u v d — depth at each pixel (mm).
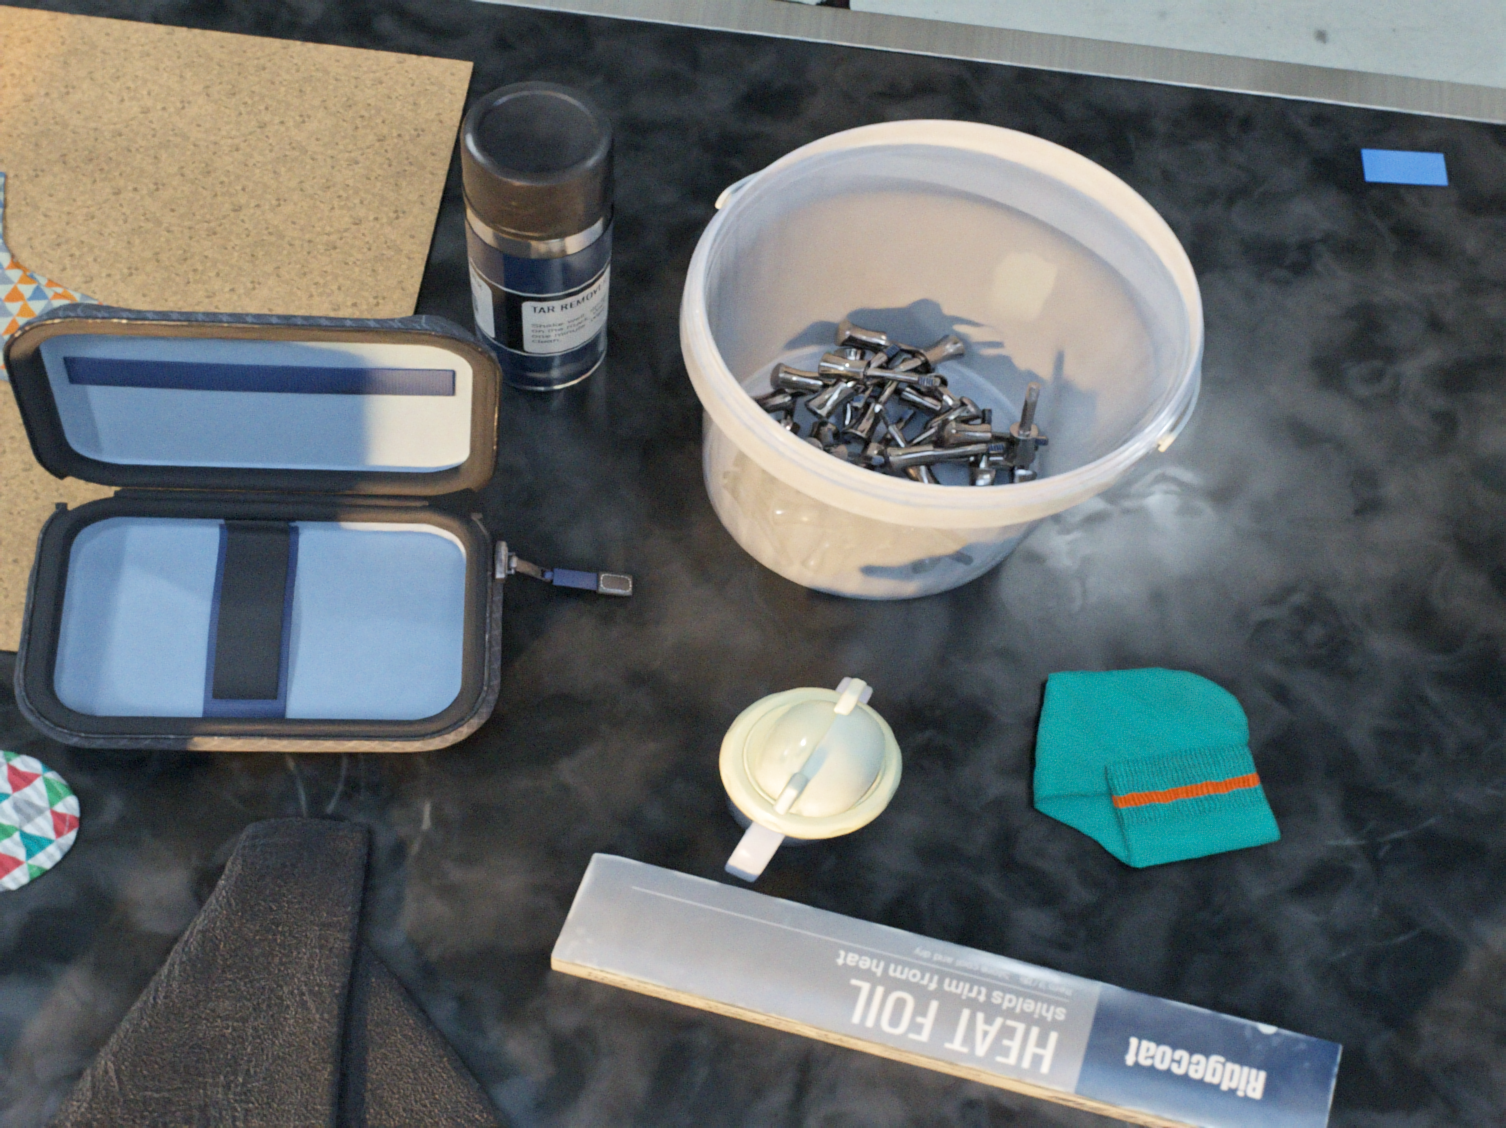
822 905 842
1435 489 954
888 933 786
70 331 750
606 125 757
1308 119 1048
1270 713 896
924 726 881
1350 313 995
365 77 1010
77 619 857
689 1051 811
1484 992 847
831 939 783
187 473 850
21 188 965
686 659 887
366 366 800
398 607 878
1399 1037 836
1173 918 851
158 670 852
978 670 895
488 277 834
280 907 809
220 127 990
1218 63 1060
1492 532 946
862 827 859
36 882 822
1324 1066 775
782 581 907
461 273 967
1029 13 2091
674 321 964
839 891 845
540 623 889
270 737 813
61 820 830
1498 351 992
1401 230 1020
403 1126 786
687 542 912
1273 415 966
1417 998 844
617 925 779
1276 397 970
